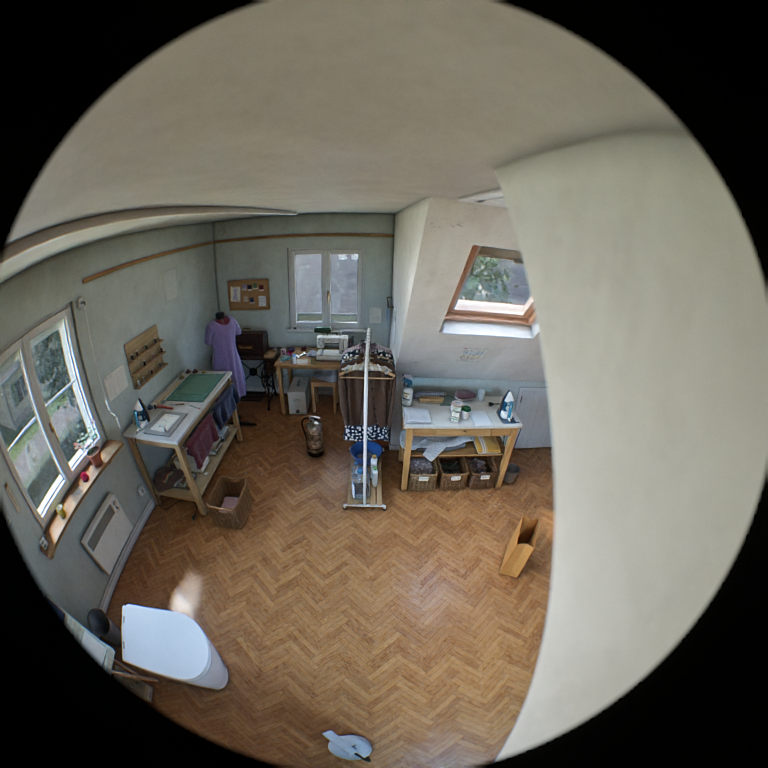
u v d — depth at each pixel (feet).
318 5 0.212
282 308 14.267
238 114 0.773
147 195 1.953
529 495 10.297
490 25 0.249
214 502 8.885
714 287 0.392
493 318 8.175
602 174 0.746
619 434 0.796
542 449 12.589
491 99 0.656
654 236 0.585
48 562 3.093
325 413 14.692
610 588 0.669
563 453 1.117
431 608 6.799
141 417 7.825
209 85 0.478
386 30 0.332
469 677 4.914
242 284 13.679
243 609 6.346
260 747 2.558
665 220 0.520
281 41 0.342
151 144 0.795
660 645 0.307
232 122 0.844
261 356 13.823
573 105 0.514
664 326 0.604
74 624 2.274
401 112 0.887
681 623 0.281
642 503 0.642
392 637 6.068
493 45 0.333
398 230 10.497
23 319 3.350
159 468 9.468
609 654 0.508
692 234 0.428
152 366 9.179
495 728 3.296
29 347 3.717
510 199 1.556
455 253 5.350
